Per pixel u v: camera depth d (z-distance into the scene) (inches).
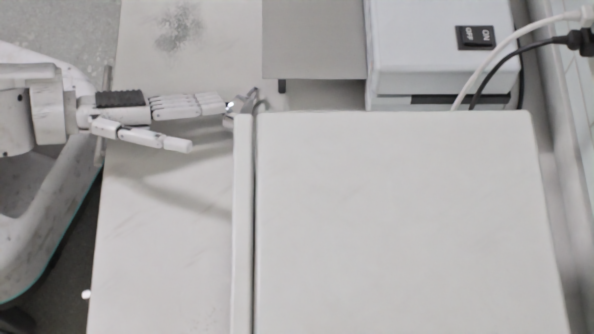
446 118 29.30
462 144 28.82
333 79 42.75
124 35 43.86
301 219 27.39
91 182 68.75
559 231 38.94
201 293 37.26
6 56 67.92
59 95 37.21
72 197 66.08
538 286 26.43
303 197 27.77
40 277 65.68
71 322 72.86
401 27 38.25
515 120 29.31
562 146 39.63
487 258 26.85
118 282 37.44
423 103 39.59
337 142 28.78
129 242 38.36
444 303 26.12
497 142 28.88
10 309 66.63
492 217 27.53
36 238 62.27
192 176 40.01
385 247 26.97
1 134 36.84
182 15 44.50
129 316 36.71
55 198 63.18
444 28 38.26
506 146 28.81
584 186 37.41
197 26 44.20
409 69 37.34
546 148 41.02
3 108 36.56
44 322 72.83
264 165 28.32
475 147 28.77
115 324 36.53
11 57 67.88
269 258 26.74
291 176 28.14
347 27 41.77
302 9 42.26
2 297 63.28
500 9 38.82
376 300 26.13
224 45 43.65
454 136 28.96
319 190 27.90
